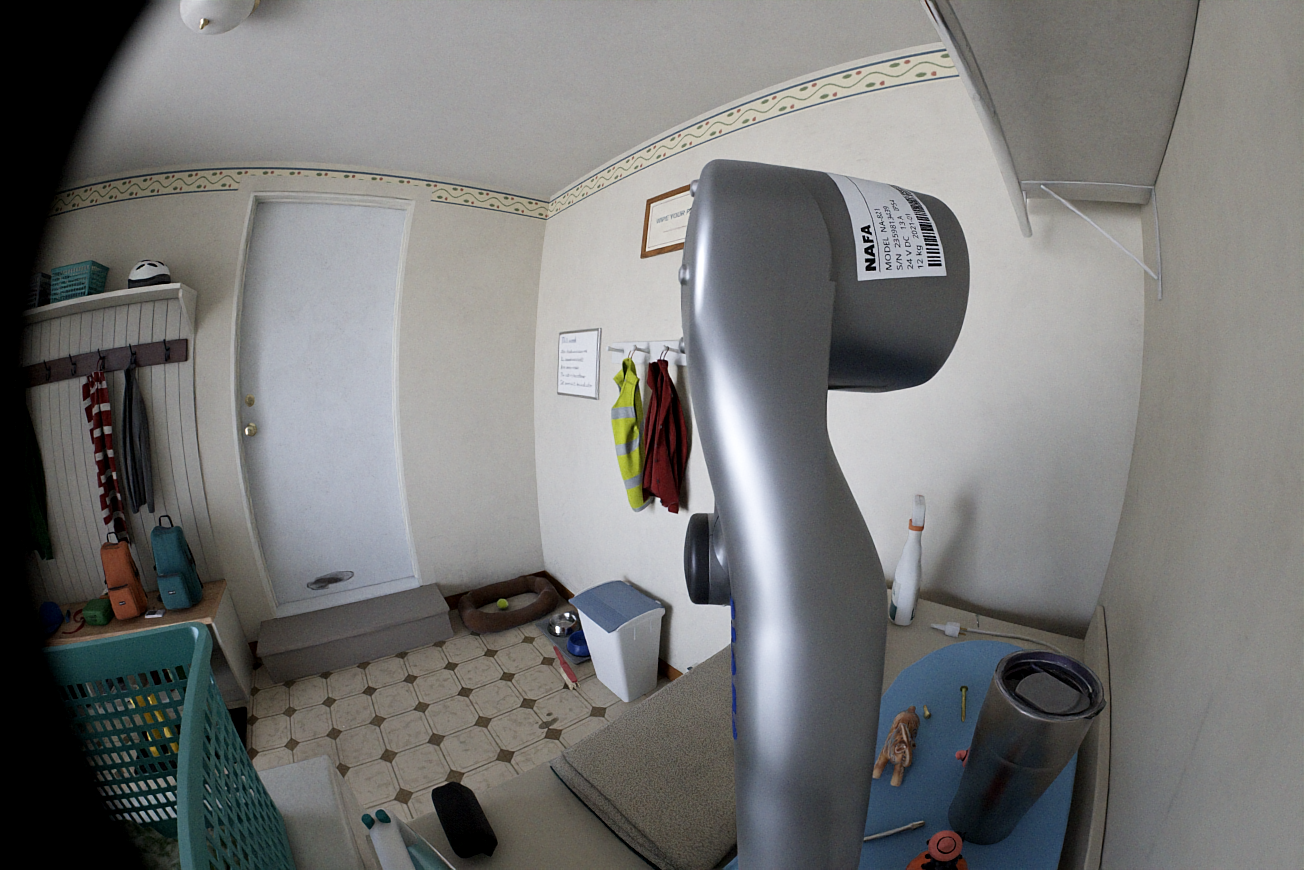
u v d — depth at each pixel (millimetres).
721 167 95
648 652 1667
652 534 1754
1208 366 346
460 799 287
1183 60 226
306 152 887
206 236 603
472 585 2112
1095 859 220
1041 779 248
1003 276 907
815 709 98
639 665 1635
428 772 941
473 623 1822
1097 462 823
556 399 2172
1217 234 286
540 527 2481
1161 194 492
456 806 275
